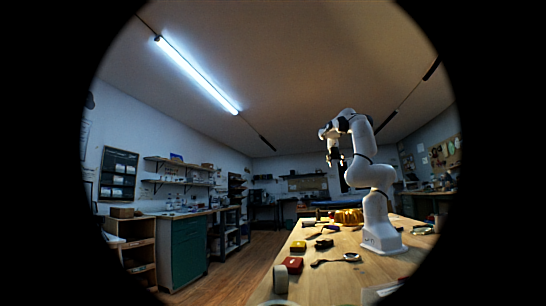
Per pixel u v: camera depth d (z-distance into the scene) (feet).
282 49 4.883
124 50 4.210
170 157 8.493
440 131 9.591
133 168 6.348
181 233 6.004
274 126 10.807
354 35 4.367
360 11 3.630
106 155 5.318
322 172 17.795
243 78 6.118
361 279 1.443
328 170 17.664
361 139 2.671
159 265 5.395
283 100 7.759
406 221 3.503
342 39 4.523
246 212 16.934
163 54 4.668
